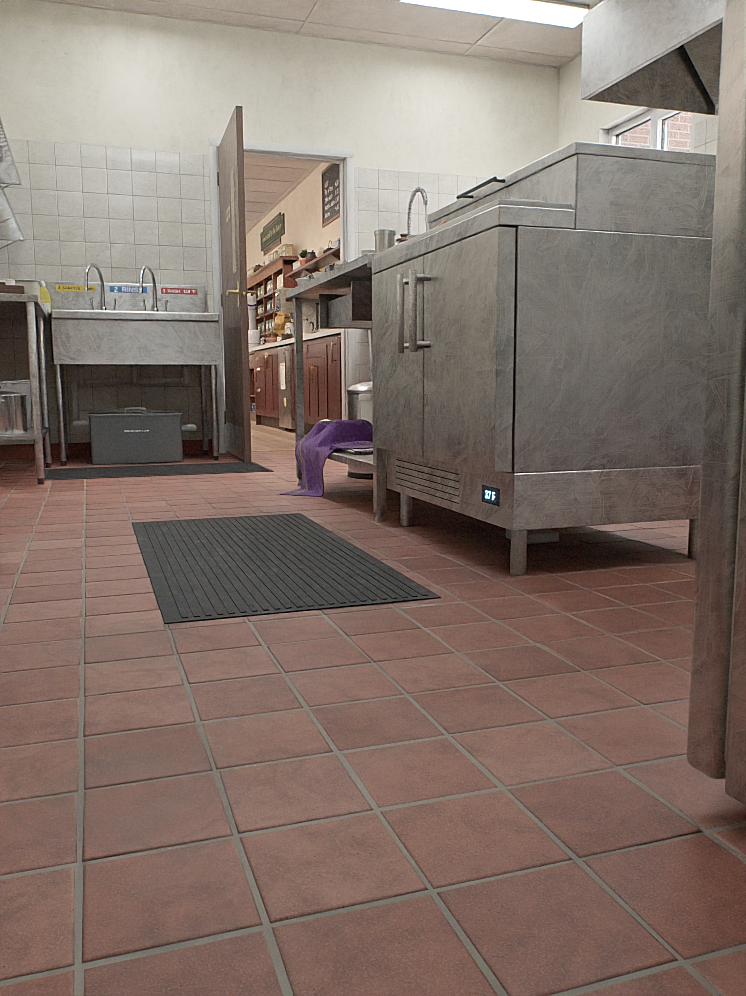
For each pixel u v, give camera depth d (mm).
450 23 5498
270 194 10406
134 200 5444
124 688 1310
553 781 998
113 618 1704
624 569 2129
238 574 2068
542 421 1988
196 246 5606
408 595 1863
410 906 760
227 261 5352
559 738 1117
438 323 2235
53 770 1031
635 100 4560
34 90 5177
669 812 923
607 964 682
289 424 8275
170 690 1299
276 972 678
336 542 2494
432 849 852
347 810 930
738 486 862
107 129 5338
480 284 1988
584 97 4426
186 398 5713
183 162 5511
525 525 2009
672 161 2014
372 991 653
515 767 1034
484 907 757
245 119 5603
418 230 6094
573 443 2023
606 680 1335
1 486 3967
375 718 1189
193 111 5491
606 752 1075
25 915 749
